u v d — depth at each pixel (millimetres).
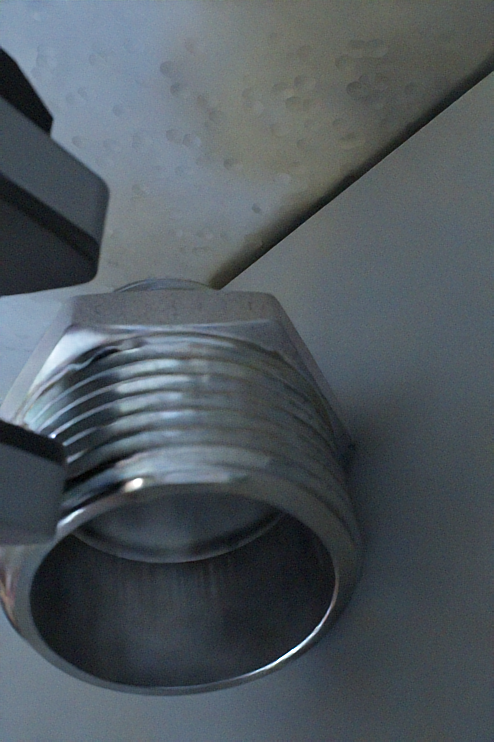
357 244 118
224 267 166
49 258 71
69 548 96
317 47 121
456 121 109
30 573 78
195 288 105
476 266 95
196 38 122
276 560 98
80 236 69
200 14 119
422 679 79
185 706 111
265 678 99
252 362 86
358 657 87
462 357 91
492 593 76
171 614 97
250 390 82
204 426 76
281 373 88
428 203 107
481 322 91
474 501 82
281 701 95
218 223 156
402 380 98
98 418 79
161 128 138
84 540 99
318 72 124
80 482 74
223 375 82
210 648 94
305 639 88
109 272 173
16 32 125
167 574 102
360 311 111
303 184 144
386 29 117
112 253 167
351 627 90
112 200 154
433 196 107
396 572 87
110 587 97
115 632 93
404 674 81
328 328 116
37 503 63
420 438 92
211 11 118
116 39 124
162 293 90
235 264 165
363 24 117
